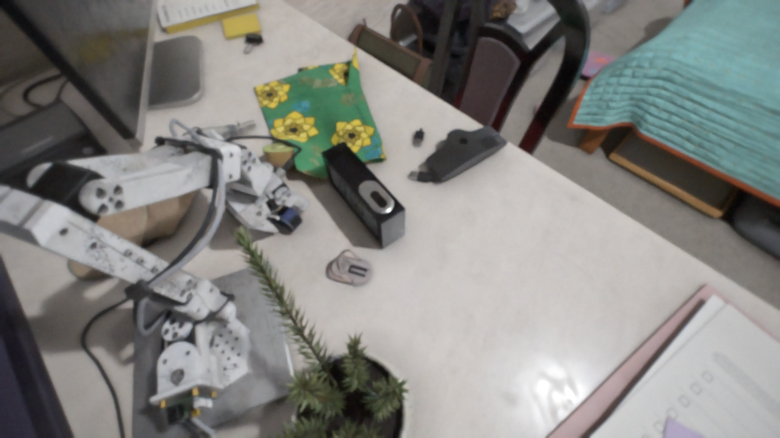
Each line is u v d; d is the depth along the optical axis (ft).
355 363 0.924
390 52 4.062
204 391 1.069
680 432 1.103
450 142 1.758
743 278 4.314
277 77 2.219
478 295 1.433
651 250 1.534
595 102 4.585
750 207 4.467
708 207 4.690
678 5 7.779
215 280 1.442
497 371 1.278
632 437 1.101
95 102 1.440
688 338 1.265
